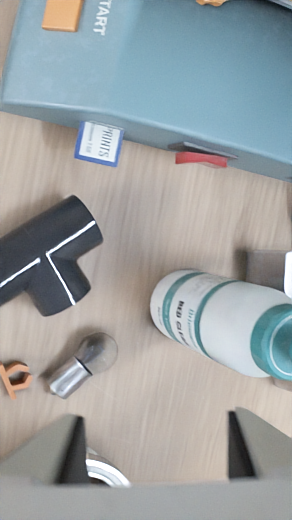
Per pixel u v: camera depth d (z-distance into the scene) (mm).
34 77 277
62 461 112
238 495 68
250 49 295
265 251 351
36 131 316
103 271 337
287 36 303
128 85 272
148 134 300
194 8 281
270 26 298
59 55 275
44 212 301
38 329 325
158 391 356
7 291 288
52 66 275
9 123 311
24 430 326
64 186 325
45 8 277
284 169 329
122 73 270
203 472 373
